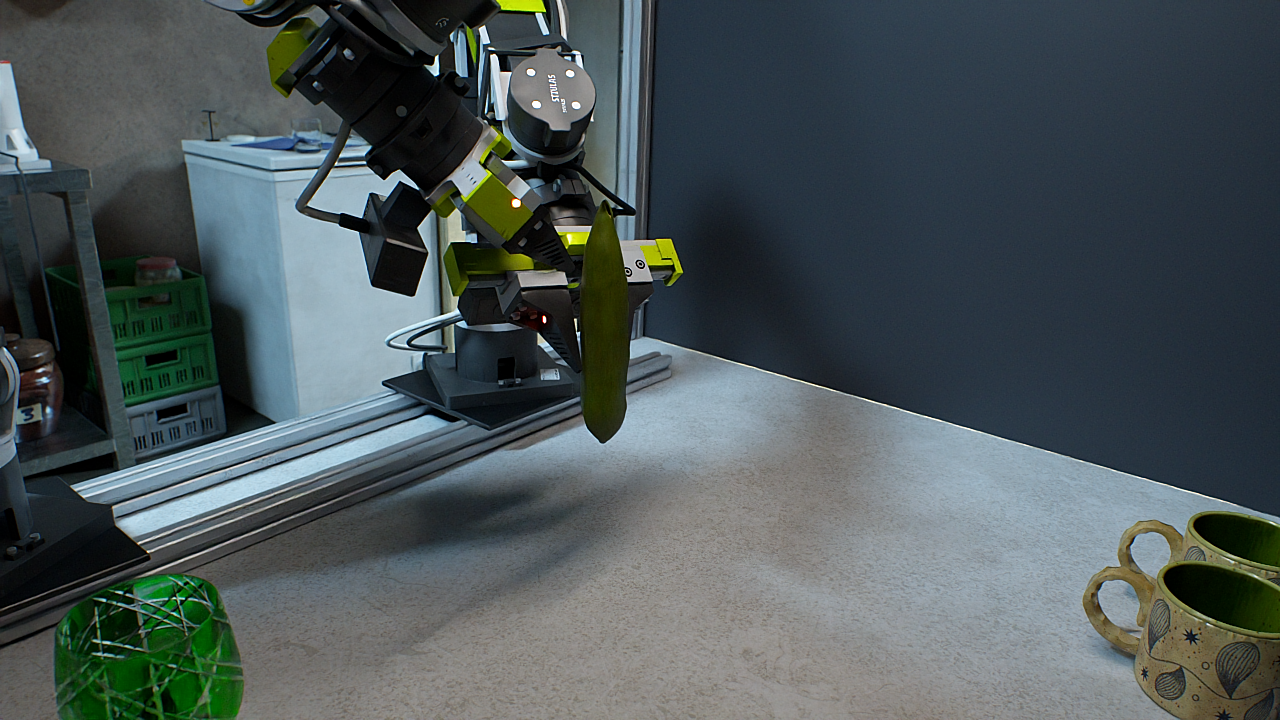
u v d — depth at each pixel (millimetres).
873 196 1021
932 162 967
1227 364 834
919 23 940
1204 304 834
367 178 2648
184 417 2591
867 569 725
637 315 1290
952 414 1024
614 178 3484
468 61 886
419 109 501
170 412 2831
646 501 822
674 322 1262
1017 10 876
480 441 906
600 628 637
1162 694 574
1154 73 815
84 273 2058
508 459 897
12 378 611
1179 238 834
